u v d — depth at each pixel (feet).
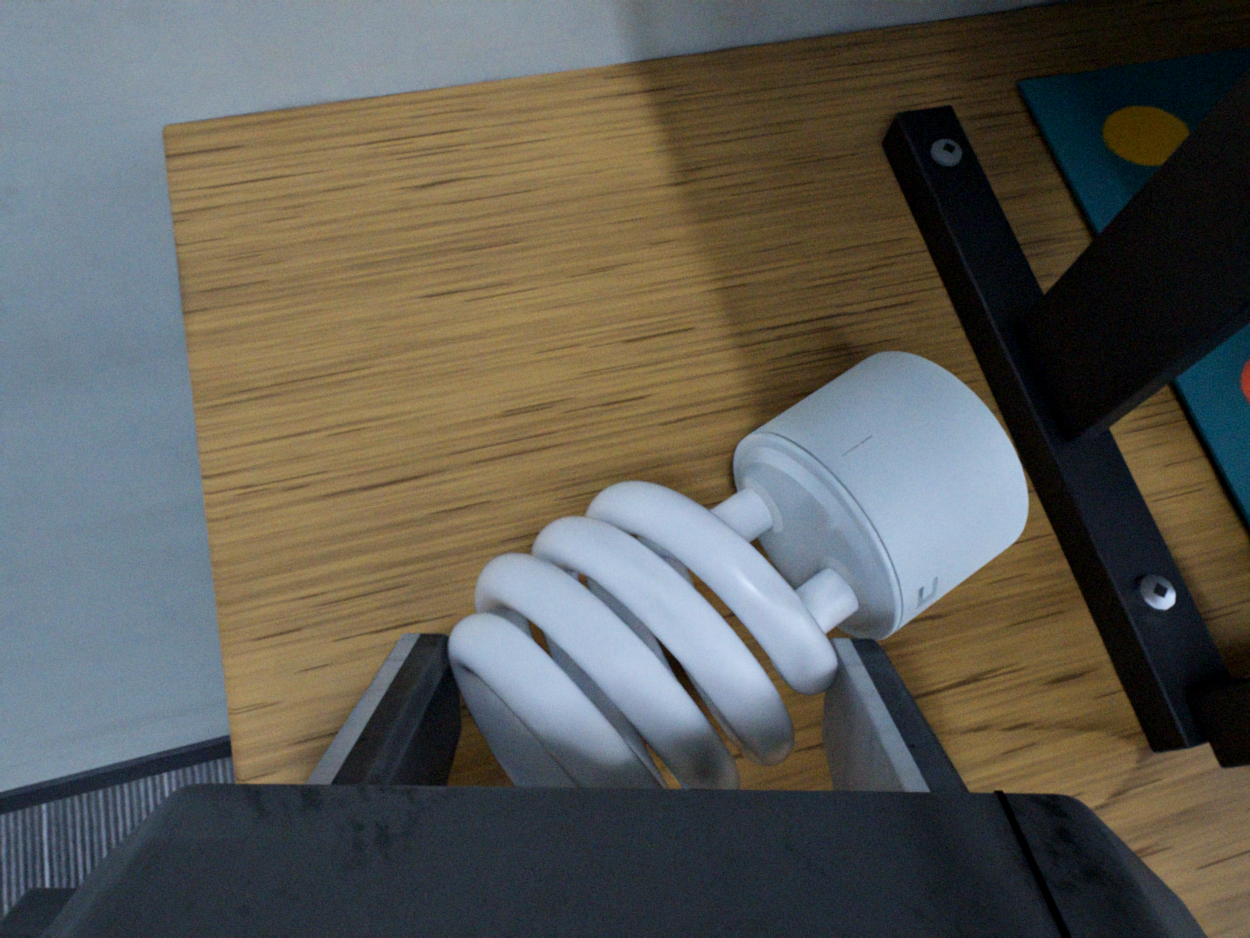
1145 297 0.563
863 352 0.725
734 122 0.800
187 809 0.296
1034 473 0.688
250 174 0.733
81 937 0.249
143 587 1.670
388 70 0.766
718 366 0.708
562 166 0.765
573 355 0.700
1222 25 0.903
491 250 0.728
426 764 0.446
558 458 0.667
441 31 0.744
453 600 0.622
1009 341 0.694
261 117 0.755
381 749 0.393
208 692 2.485
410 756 0.415
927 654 0.639
